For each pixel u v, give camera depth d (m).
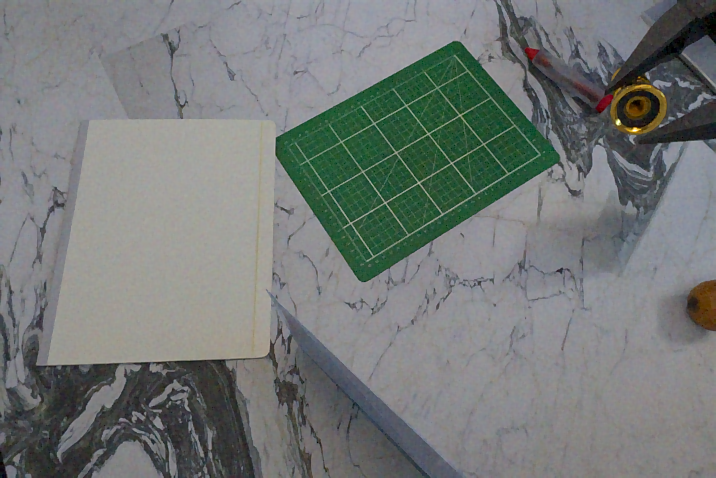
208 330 0.576
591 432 0.551
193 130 0.664
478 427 0.550
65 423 0.546
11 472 0.530
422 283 0.605
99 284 0.590
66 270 0.595
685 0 0.452
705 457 0.545
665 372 0.574
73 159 0.655
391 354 0.575
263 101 0.690
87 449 0.537
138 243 0.608
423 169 0.655
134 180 0.637
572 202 0.644
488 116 0.684
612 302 0.600
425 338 0.582
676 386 0.569
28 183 0.642
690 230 0.633
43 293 0.594
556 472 0.536
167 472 0.531
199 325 0.577
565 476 0.535
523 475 0.535
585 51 0.726
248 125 0.670
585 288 0.606
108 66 0.705
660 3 0.746
